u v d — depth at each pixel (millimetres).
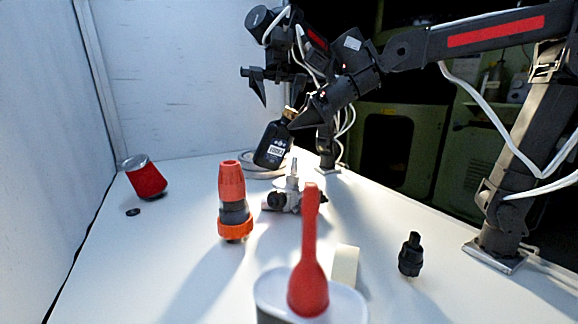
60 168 476
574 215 2065
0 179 310
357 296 199
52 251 393
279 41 465
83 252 484
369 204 688
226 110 1151
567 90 350
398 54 411
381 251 493
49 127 469
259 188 789
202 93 1070
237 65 1113
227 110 1154
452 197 1800
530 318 353
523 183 405
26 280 326
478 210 1659
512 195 402
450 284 412
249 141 1256
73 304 370
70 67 648
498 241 448
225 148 1202
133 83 936
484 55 1487
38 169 402
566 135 1320
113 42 871
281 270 228
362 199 718
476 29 361
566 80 355
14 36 402
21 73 400
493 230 451
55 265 395
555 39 358
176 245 507
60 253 416
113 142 922
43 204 392
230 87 1128
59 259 409
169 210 647
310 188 158
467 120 1630
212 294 389
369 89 450
